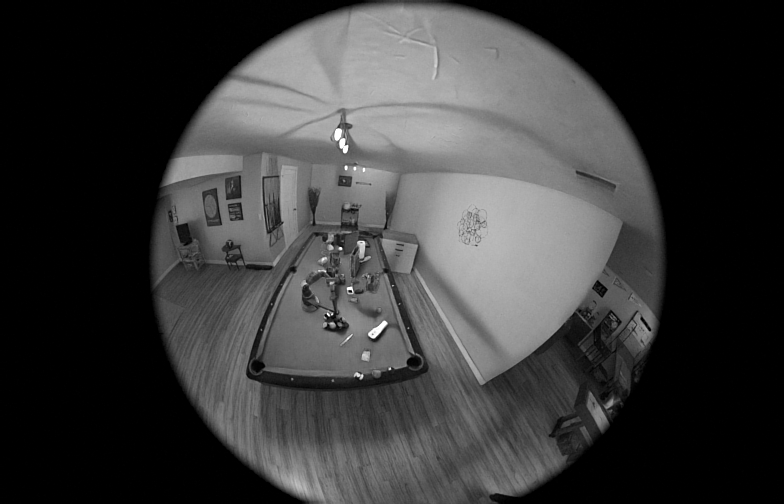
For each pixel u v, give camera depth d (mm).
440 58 131
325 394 905
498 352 1208
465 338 1745
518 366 1512
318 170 3731
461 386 1284
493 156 814
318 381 573
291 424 456
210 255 1218
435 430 785
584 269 524
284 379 474
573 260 619
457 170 1802
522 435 500
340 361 776
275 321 805
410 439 683
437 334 1998
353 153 1965
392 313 1304
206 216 848
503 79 133
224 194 994
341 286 1433
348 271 1687
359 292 1404
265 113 276
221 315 838
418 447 605
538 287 919
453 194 2096
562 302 682
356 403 935
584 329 1545
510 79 118
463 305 1865
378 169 4393
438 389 1240
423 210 3089
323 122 664
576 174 326
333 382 606
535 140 351
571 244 633
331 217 4843
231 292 1231
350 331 1017
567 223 651
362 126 807
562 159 327
